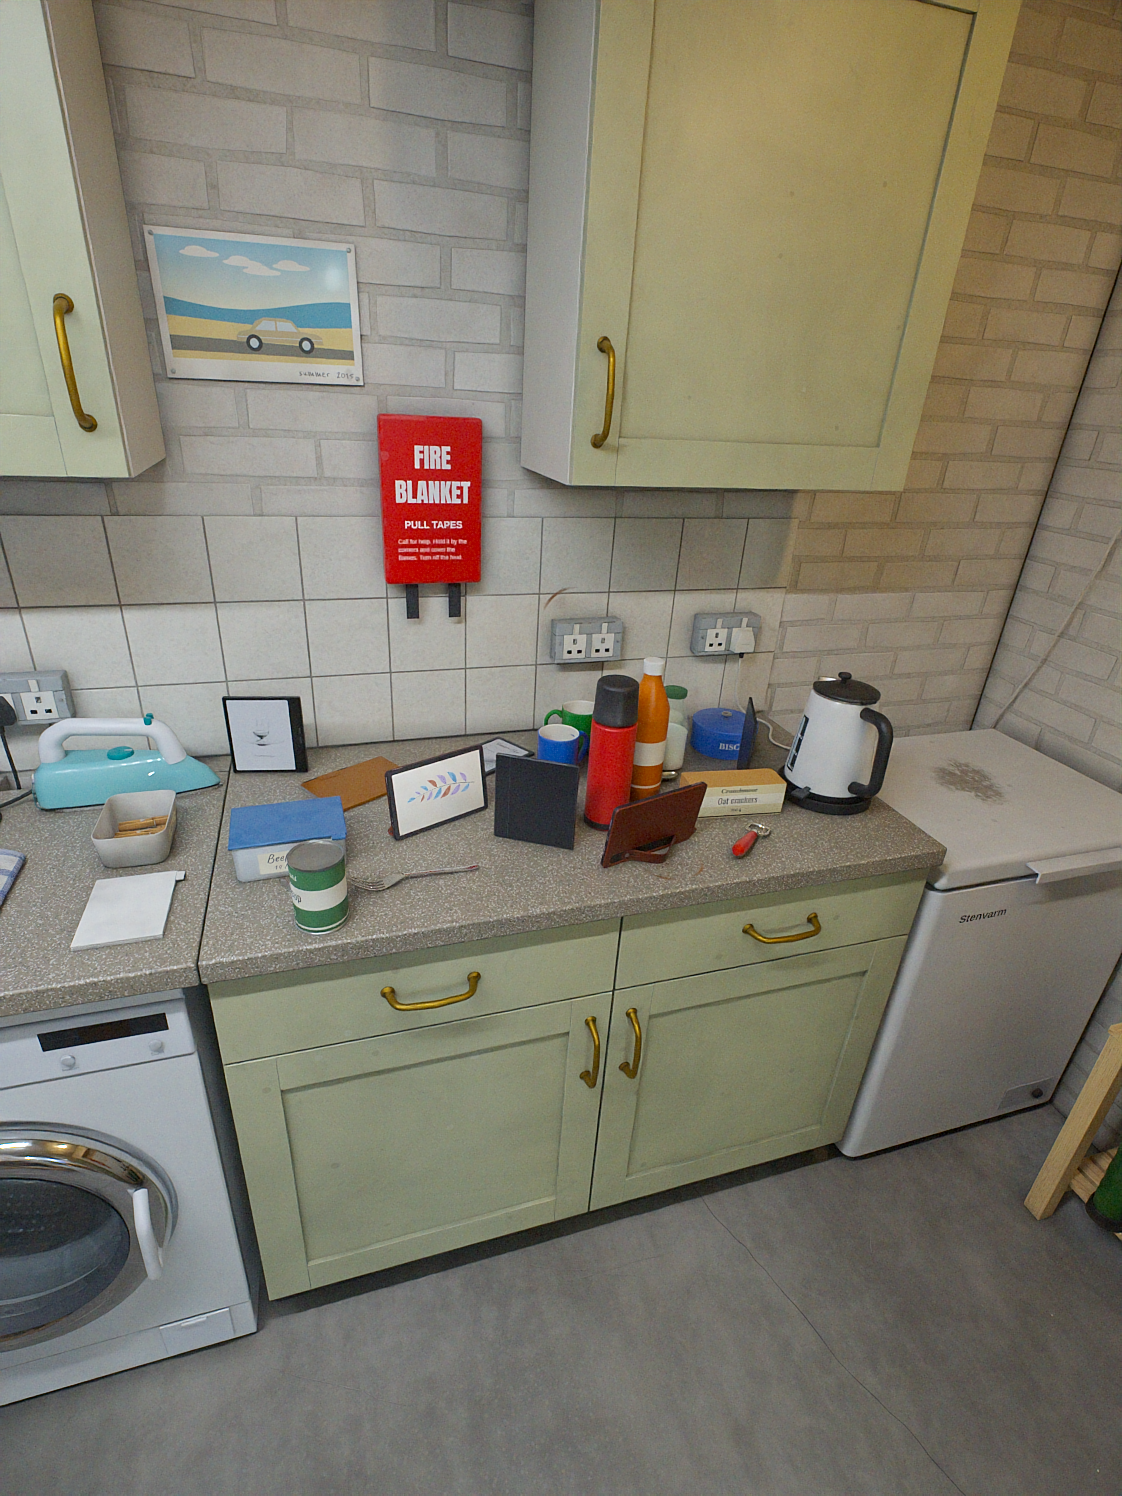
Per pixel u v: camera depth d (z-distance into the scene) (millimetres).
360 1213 1291
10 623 1255
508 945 1116
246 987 1010
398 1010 1058
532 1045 1237
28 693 1276
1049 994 1646
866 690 1339
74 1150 1021
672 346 1096
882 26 999
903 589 1784
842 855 1252
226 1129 1227
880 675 1878
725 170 1017
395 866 1159
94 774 1248
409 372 1274
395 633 1457
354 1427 1252
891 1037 1540
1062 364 1646
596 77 924
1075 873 1409
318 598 1386
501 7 1105
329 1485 1185
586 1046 1266
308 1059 1097
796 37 975
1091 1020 1789
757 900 1235
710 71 963
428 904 1079
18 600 1244
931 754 1780
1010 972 1560
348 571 1381
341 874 995
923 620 1843
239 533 1299
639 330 1073
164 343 1152
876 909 1338
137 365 1058
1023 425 1685
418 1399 1291
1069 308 1593
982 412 1638
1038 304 1568
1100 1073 1468
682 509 1528
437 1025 1145
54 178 819
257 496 1288
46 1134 1014
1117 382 1611
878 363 1202
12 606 1245
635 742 1238
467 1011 1150
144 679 1356
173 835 1191
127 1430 1234
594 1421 1276
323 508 1327
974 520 1756
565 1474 1212
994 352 1584
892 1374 1361
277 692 1438
